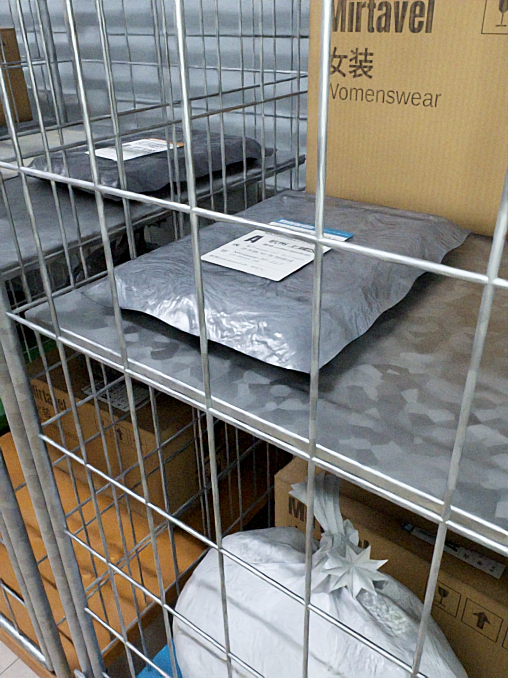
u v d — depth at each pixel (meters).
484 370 0.500
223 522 1.346
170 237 1.686
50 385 0.813
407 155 0.786
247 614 0.761
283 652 0.733
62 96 1.571
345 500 0.963
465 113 0.720
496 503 0.371
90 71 1.588
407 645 0.713
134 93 1.537
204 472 1.004
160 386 0.460
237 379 0.497
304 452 0.389
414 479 0.391
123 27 1.467
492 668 0.857
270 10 1.199
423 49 0.719
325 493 0.739
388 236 0.655
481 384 0.483
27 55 0.552
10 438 1.622
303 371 0.470
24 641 1.078
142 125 1.568
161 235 1.706
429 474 0.395
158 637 1.287
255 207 0.758
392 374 0.498
